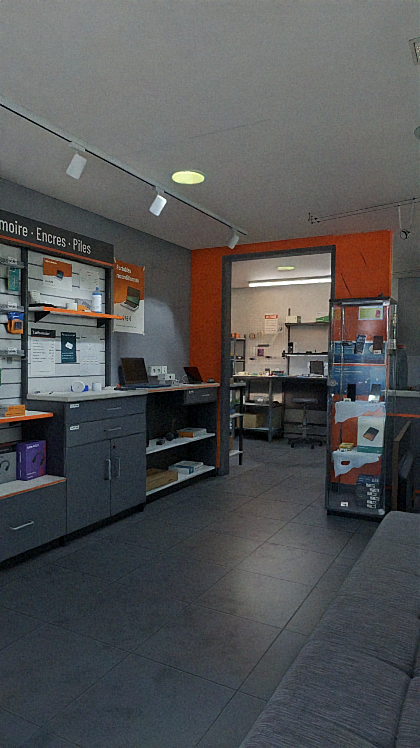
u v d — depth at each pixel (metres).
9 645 1.980
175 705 1.648
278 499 4.076
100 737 1.506
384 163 2.727
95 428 3.199
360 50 1.733
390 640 1.301
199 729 1.543
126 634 2.067
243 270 6.089
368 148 2.536
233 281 6.967
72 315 3.491
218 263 4.822
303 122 2.265
